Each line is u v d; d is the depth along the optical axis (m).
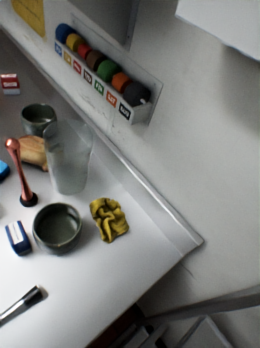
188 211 0.563
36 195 0.632
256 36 0.205
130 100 0.469
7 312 0.447
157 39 0.429
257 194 0.396
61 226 0.593
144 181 0.630
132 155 0.660
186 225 0.566
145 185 0.622
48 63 0.859
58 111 0.899
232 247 0.495
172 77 0.437
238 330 0.601
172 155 0.526
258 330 0.539
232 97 0.362
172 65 0.426
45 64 0.884
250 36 0.208
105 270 0.555
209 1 0.223
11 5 0.906
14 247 0.483
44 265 0.536
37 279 0.515
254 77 0.325
